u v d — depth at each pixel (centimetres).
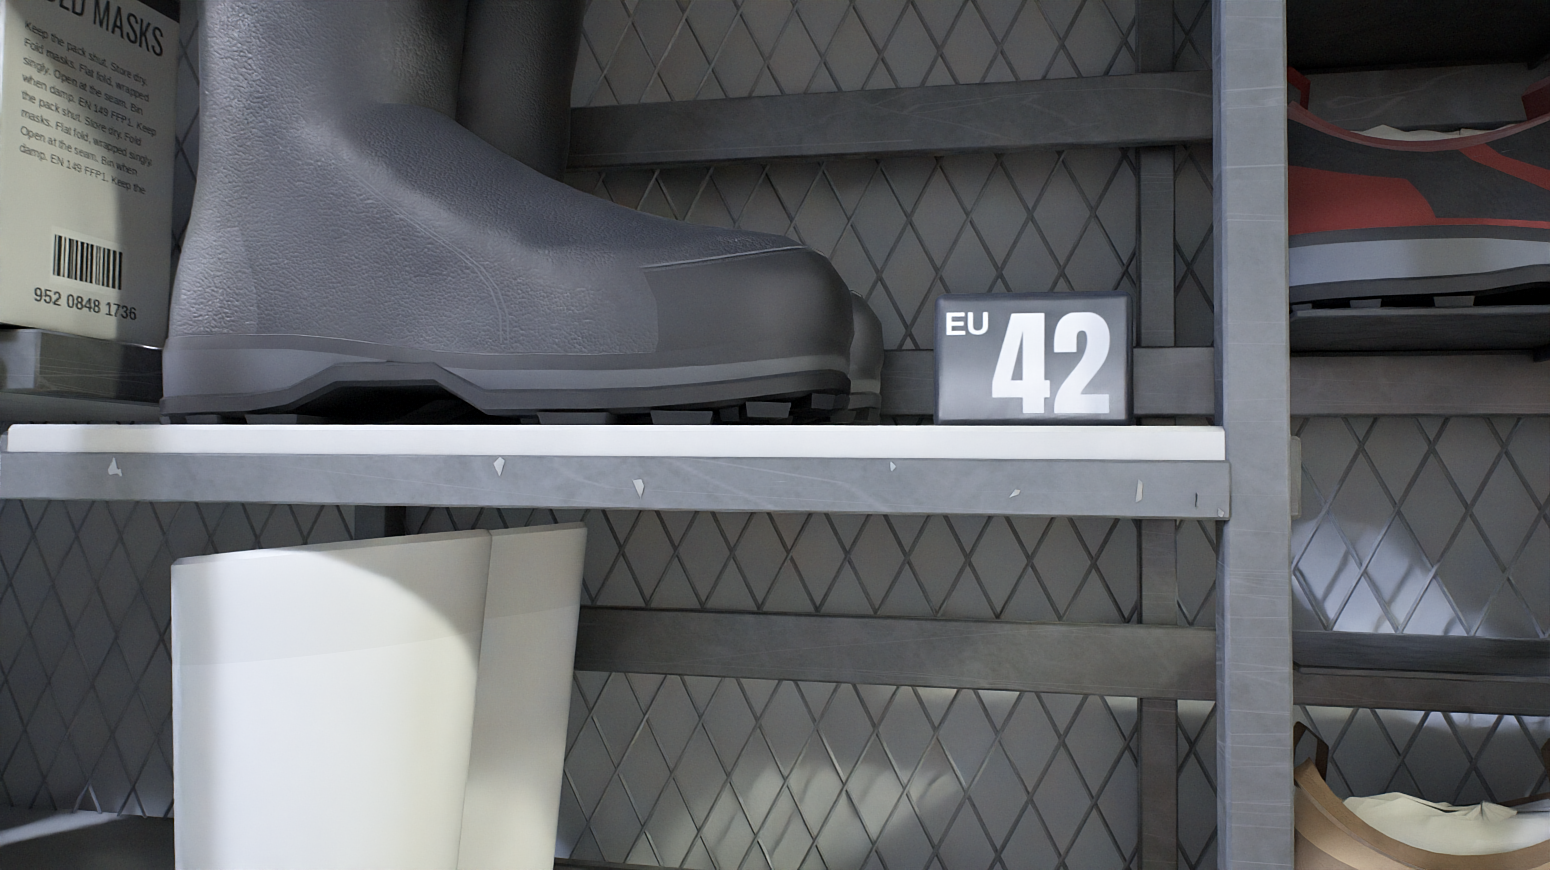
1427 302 50.3
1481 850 48.8
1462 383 59.4
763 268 44.6
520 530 58.3
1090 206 68.6
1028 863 70.1
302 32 48.0
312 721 46.0
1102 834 69.3
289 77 48.1
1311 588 67.6
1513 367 58.9
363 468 43.2
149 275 60.5
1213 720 68.3
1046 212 71.9
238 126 48.8
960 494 38.5
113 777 83.6
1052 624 63.1
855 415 55.6
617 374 43.4
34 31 53.4
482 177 47.2
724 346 43.8
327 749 46.0
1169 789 63.8
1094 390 41.0
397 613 46.8
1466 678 47.4
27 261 53.0
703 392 43.5
